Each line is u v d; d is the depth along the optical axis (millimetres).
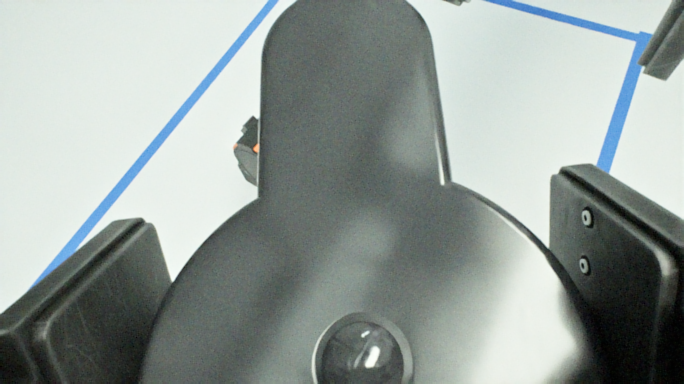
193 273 88
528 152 425
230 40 519
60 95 501
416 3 523
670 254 61
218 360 82
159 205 430
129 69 511
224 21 534
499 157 425
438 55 486
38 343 64
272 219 91
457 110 453
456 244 86
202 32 529
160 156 455
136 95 493
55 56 529
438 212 88
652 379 66
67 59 525
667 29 93
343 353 78
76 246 417
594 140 426
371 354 77
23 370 64
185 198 431
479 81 467
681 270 60
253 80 490
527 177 414
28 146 473
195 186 436
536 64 471
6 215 438
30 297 70
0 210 441
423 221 88
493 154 427
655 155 414
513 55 478
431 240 87
